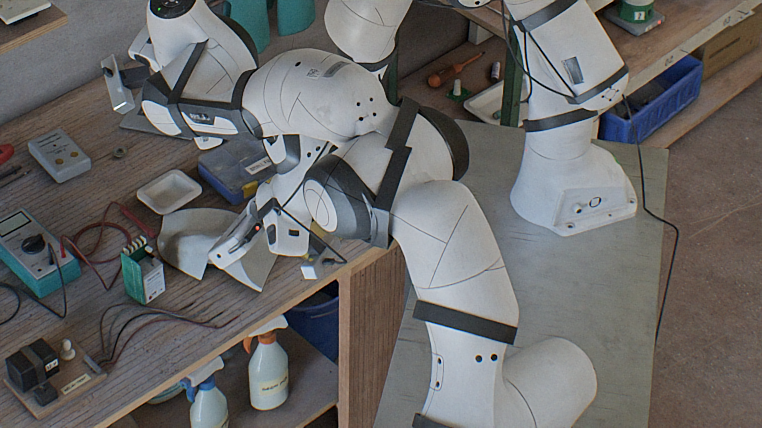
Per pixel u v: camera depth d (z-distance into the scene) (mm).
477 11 3184
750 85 4254
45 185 2557
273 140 2199
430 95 3496
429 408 1648
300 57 1800
